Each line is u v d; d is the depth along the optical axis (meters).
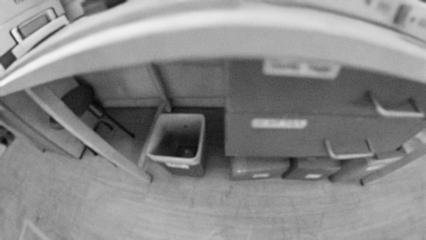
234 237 0.575
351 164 0.492
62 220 0.644
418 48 0.065
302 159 0.564
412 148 0.569
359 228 0.445
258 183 0.721
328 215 0.542
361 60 0.088
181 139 0.858
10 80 0.163
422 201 0.353
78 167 0.890
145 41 0.110
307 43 0.092
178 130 0.789
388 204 0.450
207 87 0.958
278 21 0.087
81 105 0.577
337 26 0.083
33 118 0.580
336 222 0.507
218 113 1.042
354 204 0.529
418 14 0.059
